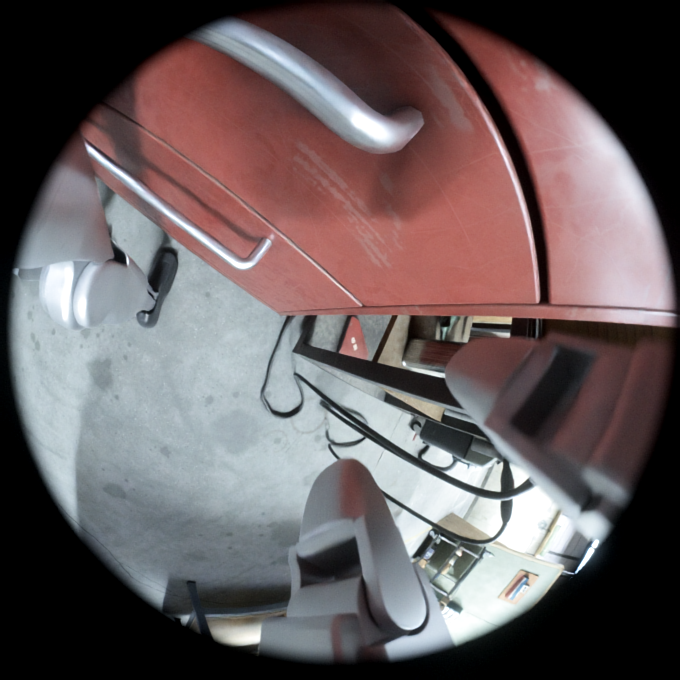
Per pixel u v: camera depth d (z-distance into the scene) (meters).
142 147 0.089
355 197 0.098
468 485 0.178
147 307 0.320
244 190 0.125
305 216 0.130
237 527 0.509
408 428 1.078
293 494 0.660
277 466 0.622
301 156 0.084
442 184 0.069
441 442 0.882
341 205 0.108
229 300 0.521
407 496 1.212
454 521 2.019
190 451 0.448
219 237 0.224
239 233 0.193
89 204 0.057
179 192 0.153
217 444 0.502
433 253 0.109
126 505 0.270
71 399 0.220
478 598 0.795
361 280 0.176
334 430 0.763
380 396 0.707
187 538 0.379
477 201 0.066
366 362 0.322
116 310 0.165
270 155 0.088
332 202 0.108
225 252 0.158
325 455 0.744
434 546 1.722
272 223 0.154
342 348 0.575
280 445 0.629
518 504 2.739
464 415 0.632
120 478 0.285
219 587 0.383
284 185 0.108
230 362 0.532
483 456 0.692
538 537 1.763
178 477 0.413
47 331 0.170
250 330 0.563
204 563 0.386
